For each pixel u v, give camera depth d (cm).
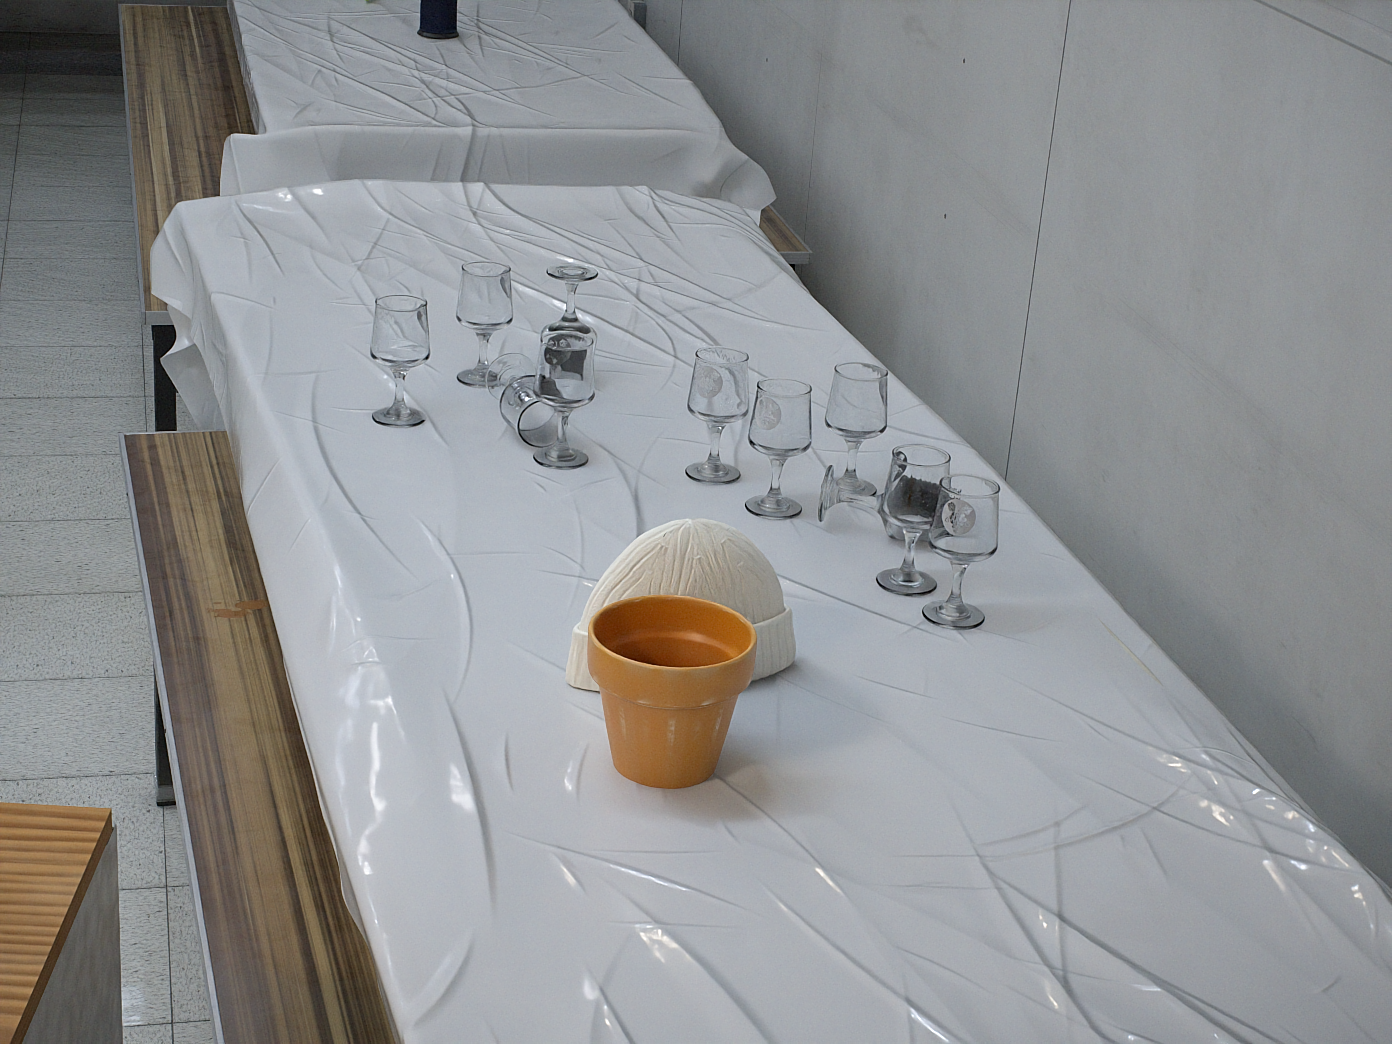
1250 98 290.0
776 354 300.5
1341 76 268.3
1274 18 283.5
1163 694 220.2
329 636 217.6
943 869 189.0
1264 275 287.6
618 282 323.2
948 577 241.1
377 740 199.4
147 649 374.5
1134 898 187.0
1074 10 342.5
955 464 267.4
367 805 190.9
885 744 207.5
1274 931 183.9
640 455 265.8
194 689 271.4
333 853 241.3
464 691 210.5
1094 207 337.3
